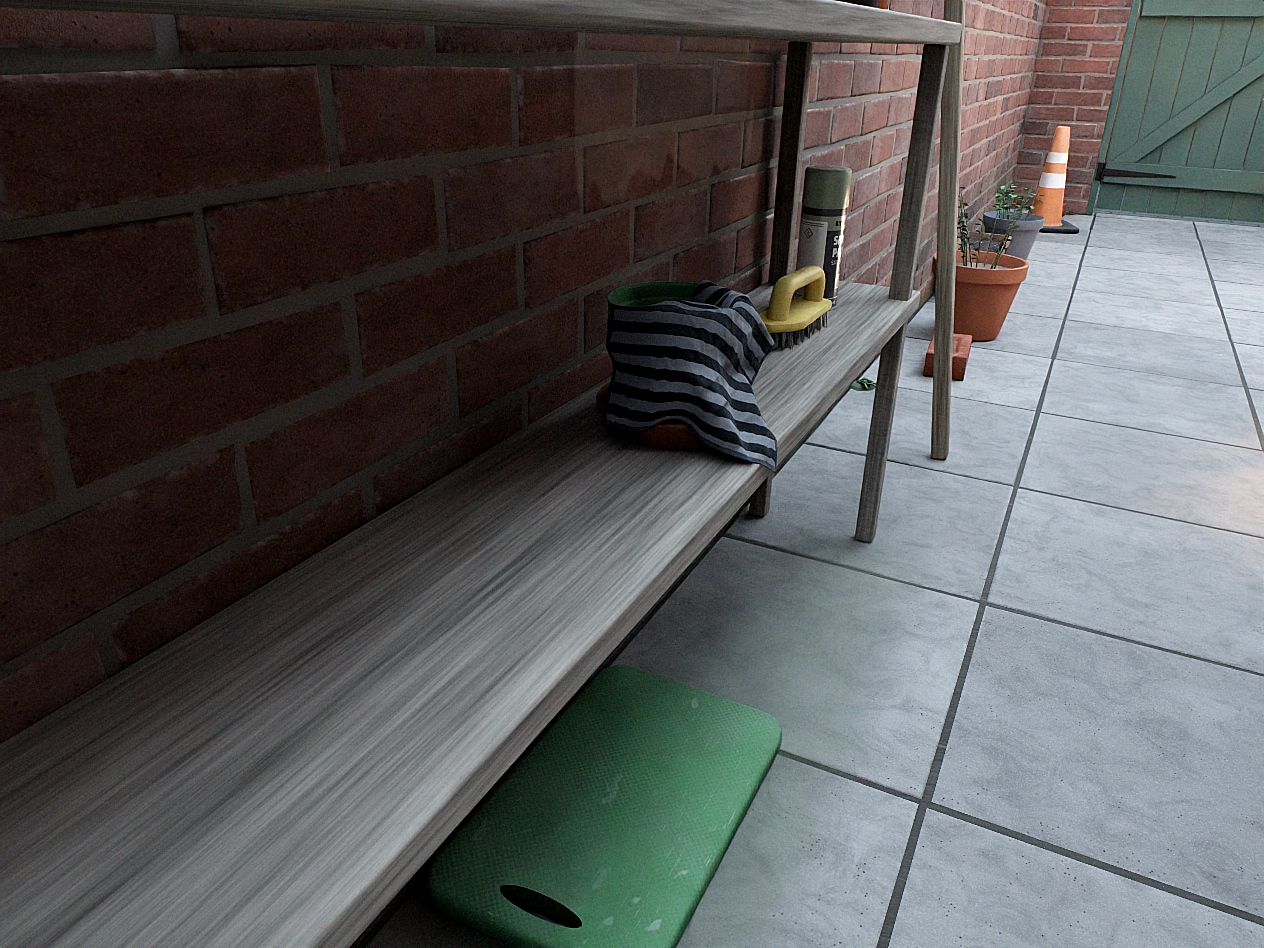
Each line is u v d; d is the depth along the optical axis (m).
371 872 0.412
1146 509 1.688
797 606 1.368
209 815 0.439
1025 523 1.626
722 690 1.185
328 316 0.643
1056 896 0.908
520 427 0.904
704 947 0.847
